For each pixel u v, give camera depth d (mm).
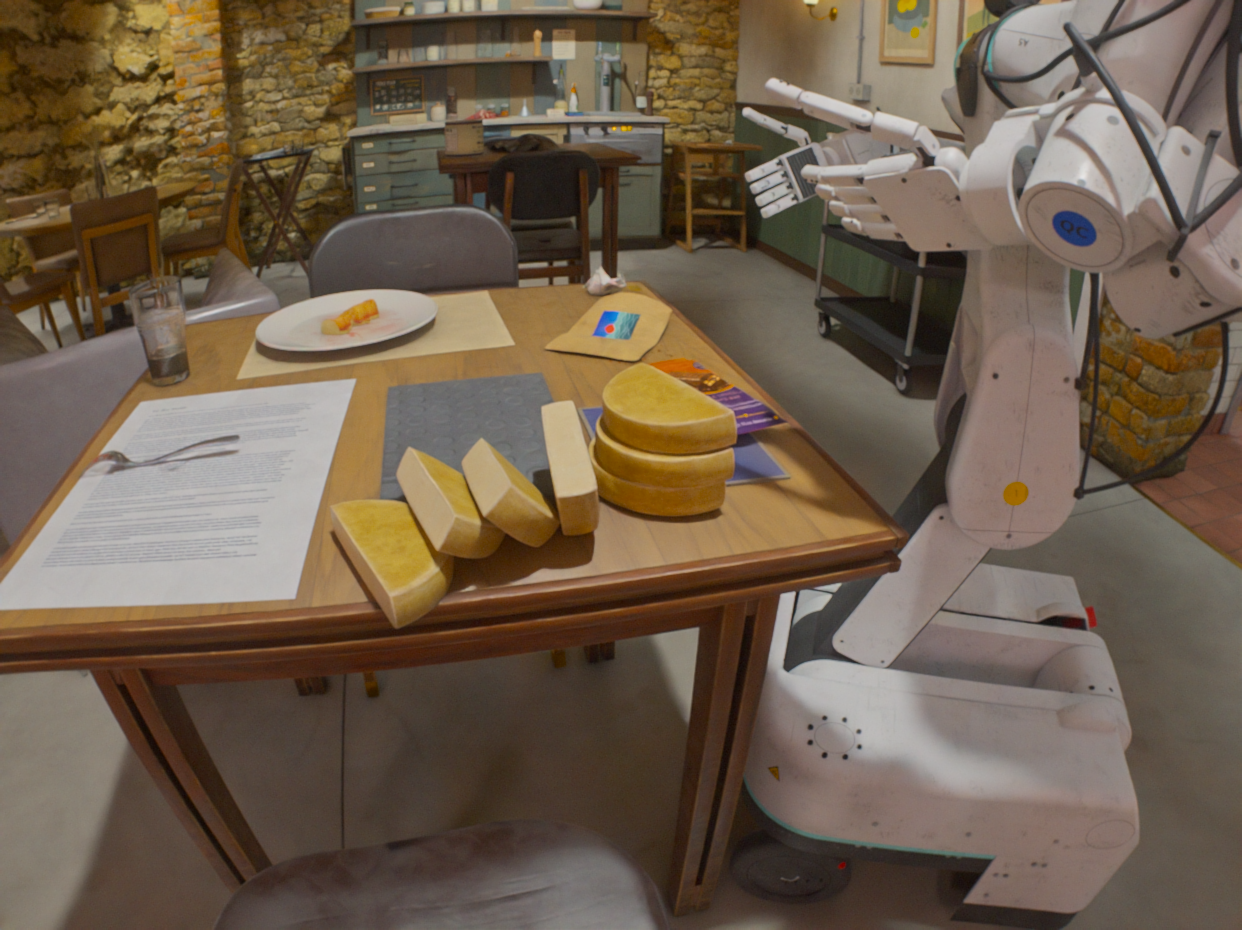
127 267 2869
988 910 864
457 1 4028
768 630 694
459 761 1255
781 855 929
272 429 736
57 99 3714
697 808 824
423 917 541
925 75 2909
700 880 945
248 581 510
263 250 4648
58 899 889
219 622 467
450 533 484
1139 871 962
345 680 1420
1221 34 406
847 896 1001
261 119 4219
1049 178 351
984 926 916
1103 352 2235
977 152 418
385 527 532
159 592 489
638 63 4622
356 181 4137
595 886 583
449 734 1311
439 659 628
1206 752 1165
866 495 637
